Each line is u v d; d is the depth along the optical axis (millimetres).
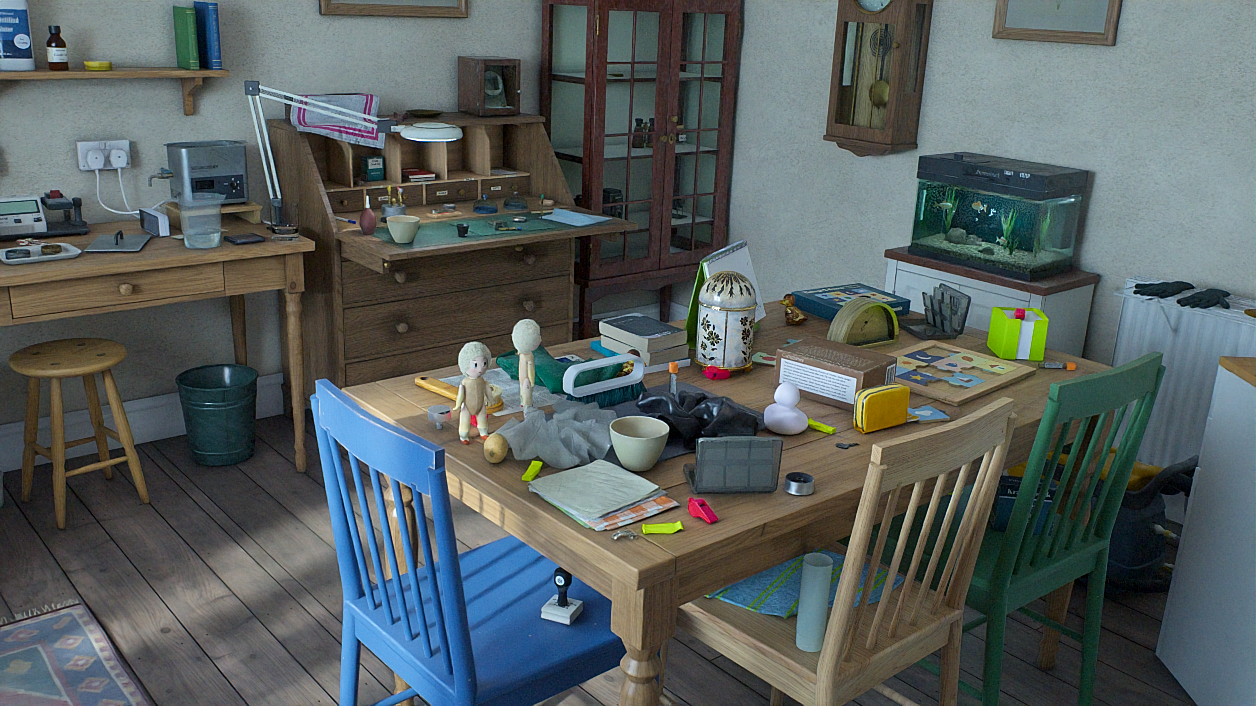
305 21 3777
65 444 3349
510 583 2089
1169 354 3347
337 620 2780
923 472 1758
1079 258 3644
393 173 3946
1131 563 2980
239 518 3281
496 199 4172
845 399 2195
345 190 3795
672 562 1597
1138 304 3398
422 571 2118
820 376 2222
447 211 3821
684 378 2343
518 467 1872
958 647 2091
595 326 4750
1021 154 3740
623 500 1729
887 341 2632
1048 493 2341
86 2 3335
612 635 1935
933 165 3634
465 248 3431
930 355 2531
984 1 3750
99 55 3395
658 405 2032
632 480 1793
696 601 2055
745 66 4621
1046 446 2031
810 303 2848
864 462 1955
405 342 3796
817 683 1847
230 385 3756
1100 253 3587
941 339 2698
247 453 3669
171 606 2810
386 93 4037
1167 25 3311
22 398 3510
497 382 2268
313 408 1870
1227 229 3278
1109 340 3613
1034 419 2196
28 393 3212
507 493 1784
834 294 2898
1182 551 2674
